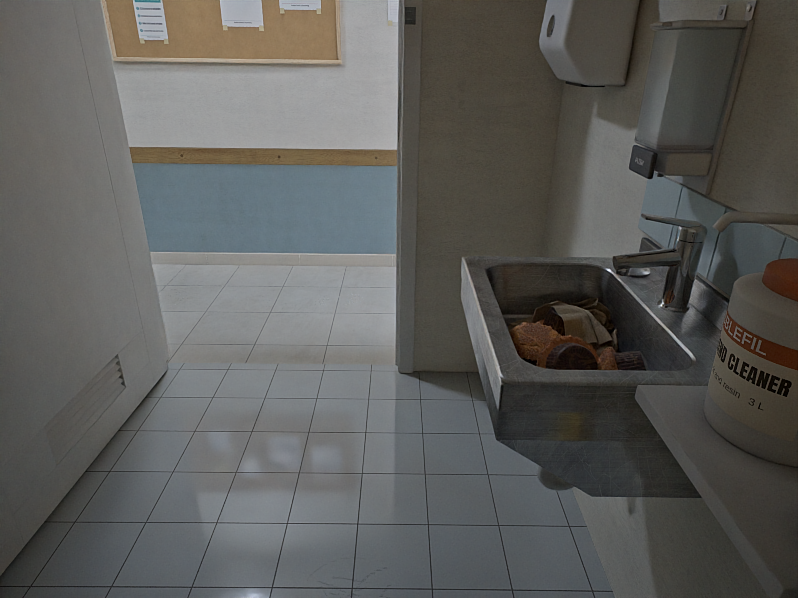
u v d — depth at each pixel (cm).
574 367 87.4
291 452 179.9
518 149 187.6
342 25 279.0
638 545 120.8
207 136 302.6
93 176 169.9
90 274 169.7
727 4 90.2
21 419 142.0
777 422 56.8
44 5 146.5
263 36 280.1
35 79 143.7
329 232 325.7
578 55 125.1
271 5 274.1
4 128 133.6
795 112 74.5
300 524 152.8
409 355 220.9
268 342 246.8
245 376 221.2
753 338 56.4
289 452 179.9
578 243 162.3
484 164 189.8
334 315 272.3
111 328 182.1
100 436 177.7
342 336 252.6
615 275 110.0
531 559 143.0
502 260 116.8
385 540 148.1
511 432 77.4
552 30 132.4
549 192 193.8
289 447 182.1
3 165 133.5
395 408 202.3
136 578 137.1
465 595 133.5
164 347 229.0
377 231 325.3
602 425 76.8
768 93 79.9
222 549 145.1
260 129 300.8
